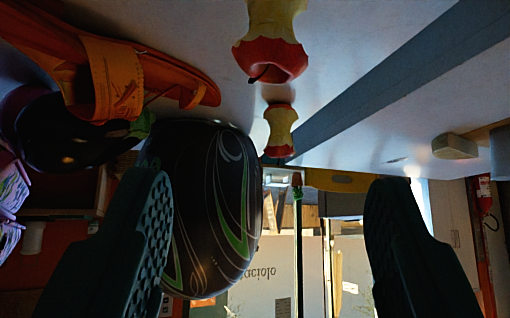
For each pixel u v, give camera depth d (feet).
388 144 2.246
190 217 1.423
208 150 1.571
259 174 1.962
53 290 0.196
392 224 0.290
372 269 0.336
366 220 0.365
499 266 12.109
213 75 1.214
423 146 2.323
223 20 0.904
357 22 0.927
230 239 1.549
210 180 1.510
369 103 1.698
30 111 1.011
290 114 1.471
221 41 1.002
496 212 12.768
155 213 0.284
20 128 0.991
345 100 1.960
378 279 0.318
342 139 2.097
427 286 0.237
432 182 11.037
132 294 0.237
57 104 1.045
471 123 1.841
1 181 0.947
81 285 0.199
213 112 1.580
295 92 1.378
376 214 0.335
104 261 0.214
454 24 1.238
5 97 1.144
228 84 1.290
